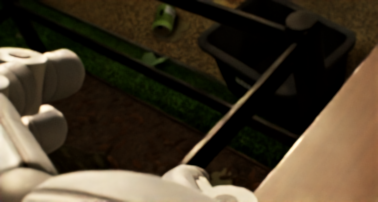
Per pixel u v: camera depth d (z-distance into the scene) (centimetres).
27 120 16.4
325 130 48.9
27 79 13.9
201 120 159.5
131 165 152.0
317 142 48.2
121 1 208.6
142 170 149.8
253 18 90.9
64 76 15.8
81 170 142.1
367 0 174.0
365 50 159.7
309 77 88.3
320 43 86.0
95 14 207.4
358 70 52.5
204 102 125.4
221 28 152.4
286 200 45.2
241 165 142.5
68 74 15.9
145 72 136.6
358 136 47.5
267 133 114.9
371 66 52.4
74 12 212.2
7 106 10.9
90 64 189.7
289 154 48.2
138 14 200.0
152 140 155.7
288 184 46.2
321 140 48.3
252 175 139.0
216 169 143.7
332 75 139.9
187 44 181.7
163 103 167.3
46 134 17.0
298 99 95.0
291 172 46.9
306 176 46.2
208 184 17.4
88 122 167.6
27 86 13.8
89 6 212.2
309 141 48.5
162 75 130.9
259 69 165.0
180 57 178.3
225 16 95.7
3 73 13.0
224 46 155.7
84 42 151.2
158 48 184.2
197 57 176.2
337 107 50.2
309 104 93.7
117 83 179.5
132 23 197.3
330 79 140.3
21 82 13.6
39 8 222.9
